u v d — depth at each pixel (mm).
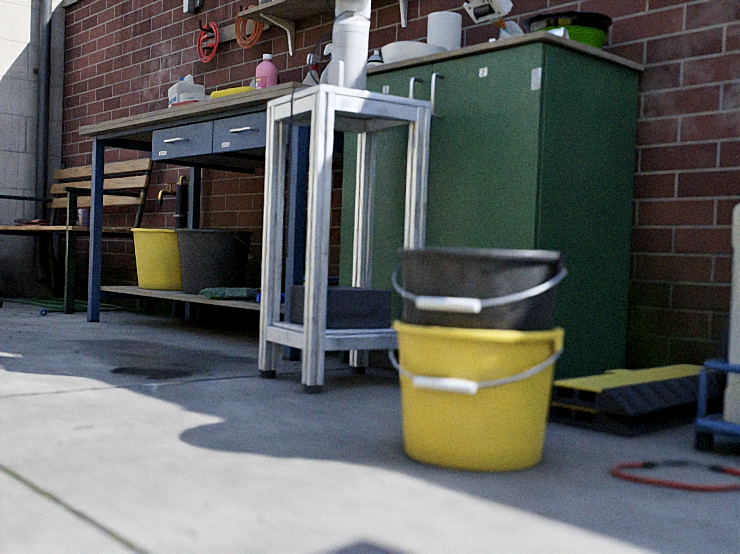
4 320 3619
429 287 1344
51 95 5295
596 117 2207
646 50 2338
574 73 2131
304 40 3491
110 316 4041
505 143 2117
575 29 2231
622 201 2311
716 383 1808
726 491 1269
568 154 2129
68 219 4077
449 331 1308
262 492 1166
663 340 2289
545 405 1382
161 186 4379
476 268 1304
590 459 1443
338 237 3313
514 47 2100
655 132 2314
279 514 1071
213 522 1030
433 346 1334
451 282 1319
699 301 2215
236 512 1072
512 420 1328
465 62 2219
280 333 2142
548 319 1371
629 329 2365
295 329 2109
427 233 2314
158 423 1602
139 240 3581
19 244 5200
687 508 1171
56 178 5179
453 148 2247
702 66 2217
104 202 4604
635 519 1110
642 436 1658
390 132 2429
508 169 2109
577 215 2168
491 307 1310
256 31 3605
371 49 3182
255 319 3730
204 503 1106
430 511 1109
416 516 1085
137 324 3670
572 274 2164
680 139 2260
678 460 1435
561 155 2109
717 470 1387
